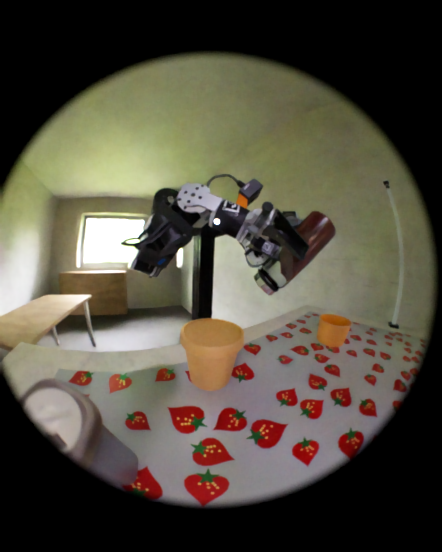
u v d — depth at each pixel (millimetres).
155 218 225
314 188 606
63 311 552
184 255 2926
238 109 524
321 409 85
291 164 701
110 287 2035
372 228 323
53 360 108
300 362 213
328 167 453
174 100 399
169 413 114
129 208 2324
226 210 181
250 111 524
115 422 72
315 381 147
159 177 1744
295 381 163
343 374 131
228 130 836
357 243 431
